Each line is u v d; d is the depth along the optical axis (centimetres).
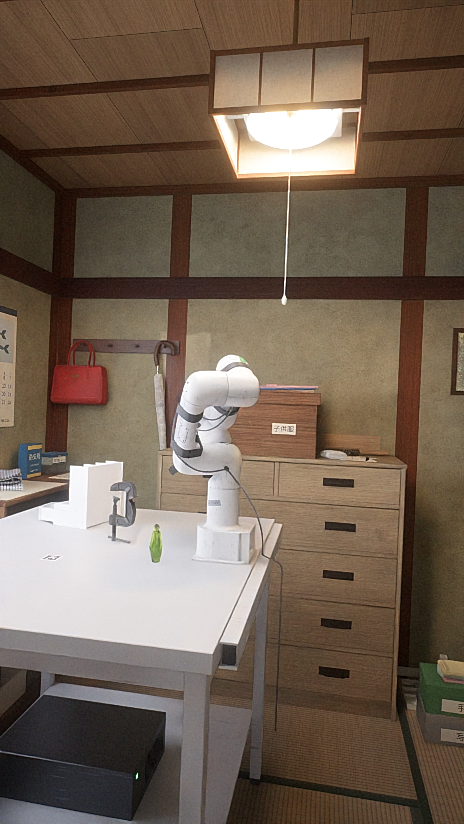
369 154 235.9
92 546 137.5
